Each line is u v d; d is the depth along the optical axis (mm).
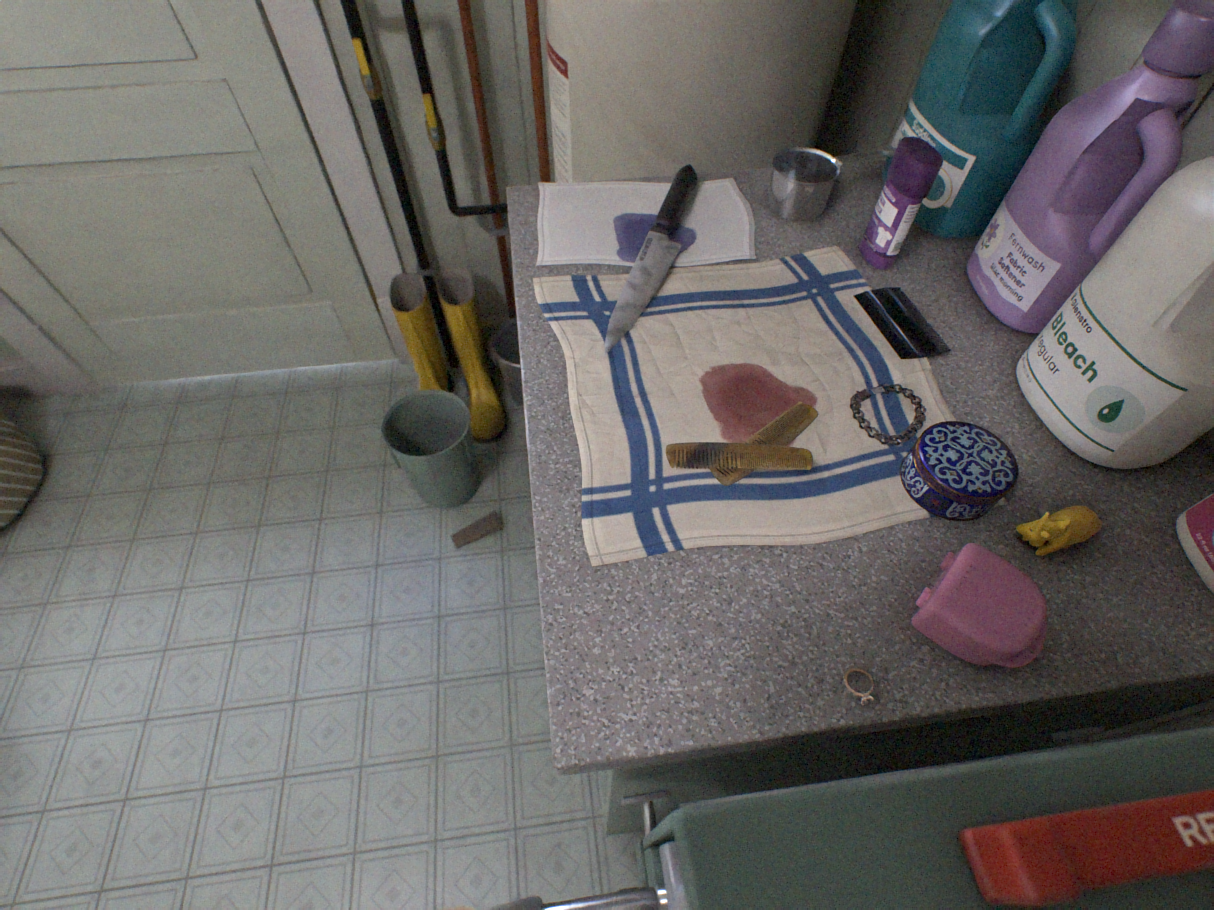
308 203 1415
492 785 1219
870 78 1042
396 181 1355
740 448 556
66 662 1353
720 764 504
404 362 1855
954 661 454
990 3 606
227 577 1467
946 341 641
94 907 1107
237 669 1345
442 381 1705
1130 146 534
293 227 1469
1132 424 505
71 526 1544
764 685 444
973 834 226
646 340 640
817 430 574
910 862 233
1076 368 532
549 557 501
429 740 1265
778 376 612
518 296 679
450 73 1248
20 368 1697
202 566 1483
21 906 1107
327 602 1433
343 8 1088
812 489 537
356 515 1564
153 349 1702
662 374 613
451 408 1493
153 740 1264
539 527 516
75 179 1311
